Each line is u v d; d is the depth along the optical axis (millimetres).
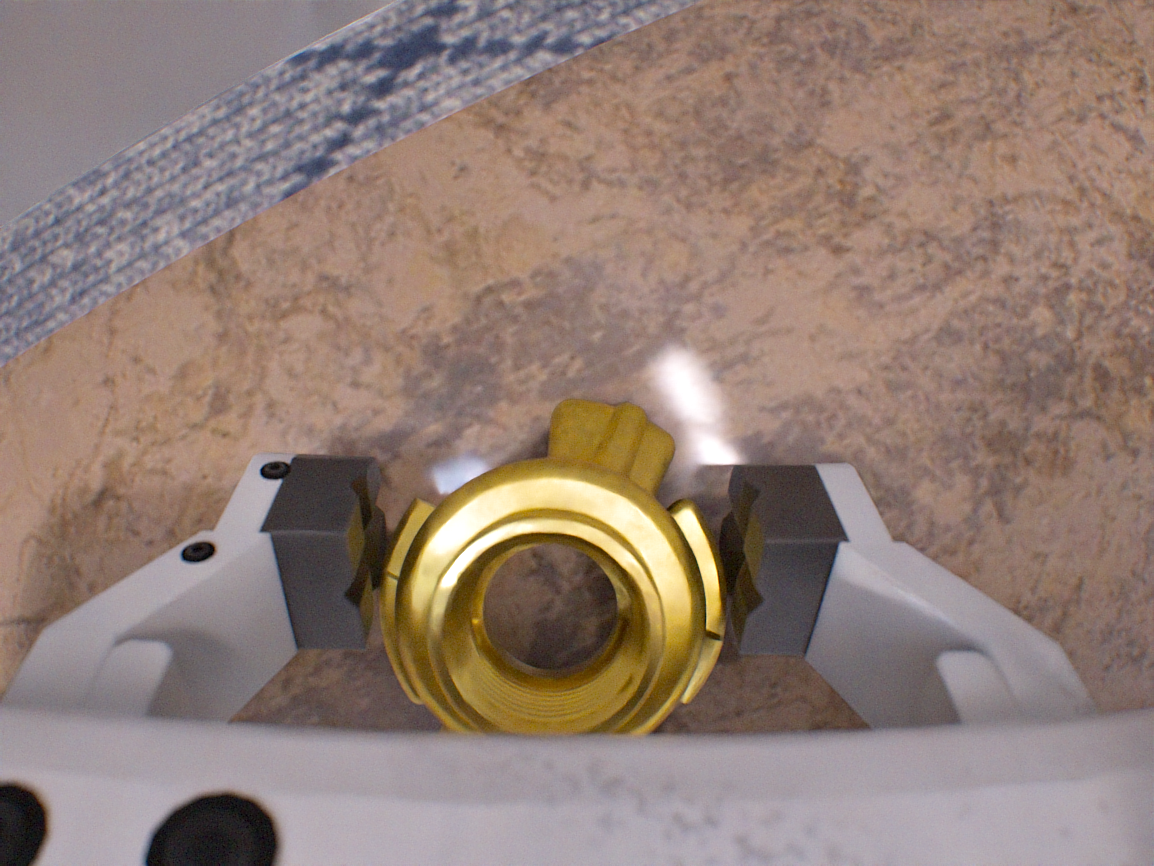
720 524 113
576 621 113
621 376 113
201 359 115
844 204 113
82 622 69
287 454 95
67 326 115
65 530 115
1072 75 113
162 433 115
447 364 114
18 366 115
